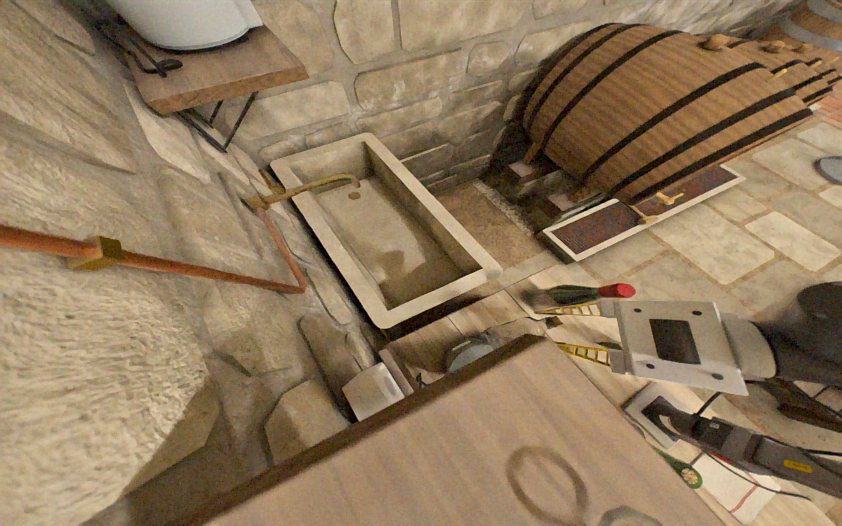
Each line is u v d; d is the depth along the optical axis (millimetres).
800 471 316
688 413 499
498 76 1051
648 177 941
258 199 480
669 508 90
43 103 206
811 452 345
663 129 836
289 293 409
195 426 150
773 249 1675
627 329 232
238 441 179
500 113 1295
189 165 391
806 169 1990
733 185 1767
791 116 724
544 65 1102
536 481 94
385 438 99
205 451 157
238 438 181
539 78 1083
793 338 160
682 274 1590
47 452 97
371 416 120
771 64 1013
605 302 253
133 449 120
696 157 823
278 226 629
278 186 474
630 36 876
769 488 495
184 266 197
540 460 96
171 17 366
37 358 111
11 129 185
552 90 1042
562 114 1040
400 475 94
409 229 1065
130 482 115
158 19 366
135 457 118
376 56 750
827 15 1289
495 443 99
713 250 1666
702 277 1582
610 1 927
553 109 1067
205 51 427
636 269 1605
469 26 787
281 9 567
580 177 1210
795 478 326
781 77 1002
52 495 92
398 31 722
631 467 96
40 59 238
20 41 231
